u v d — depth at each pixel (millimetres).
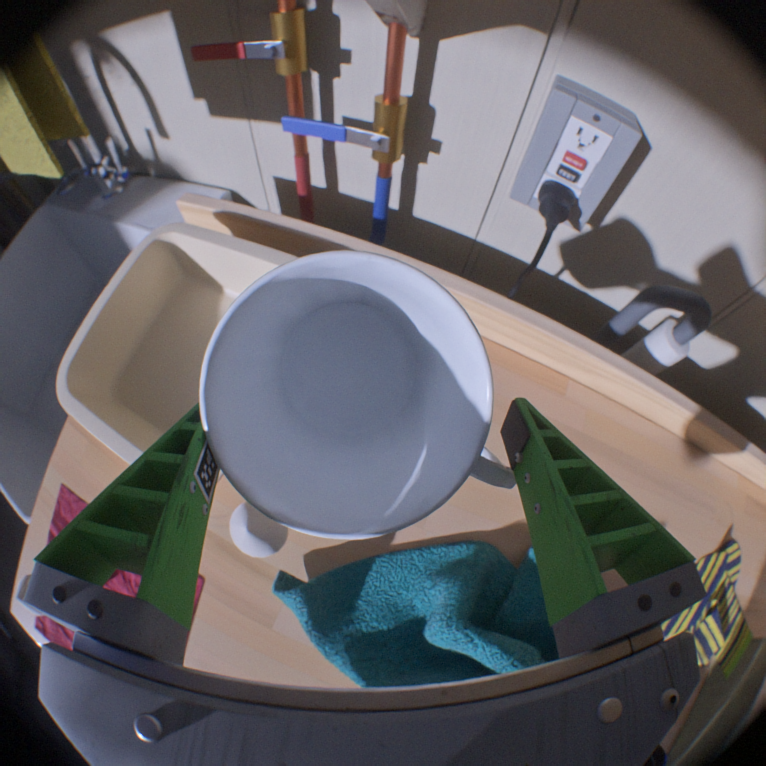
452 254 456
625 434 349
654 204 250
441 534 309
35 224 496
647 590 63
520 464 116
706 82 121
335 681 256
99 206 476
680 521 317
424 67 235
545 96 216
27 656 763
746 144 138
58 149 479
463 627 236
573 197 244
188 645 254
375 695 55
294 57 223
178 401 328
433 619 254
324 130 277
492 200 350
